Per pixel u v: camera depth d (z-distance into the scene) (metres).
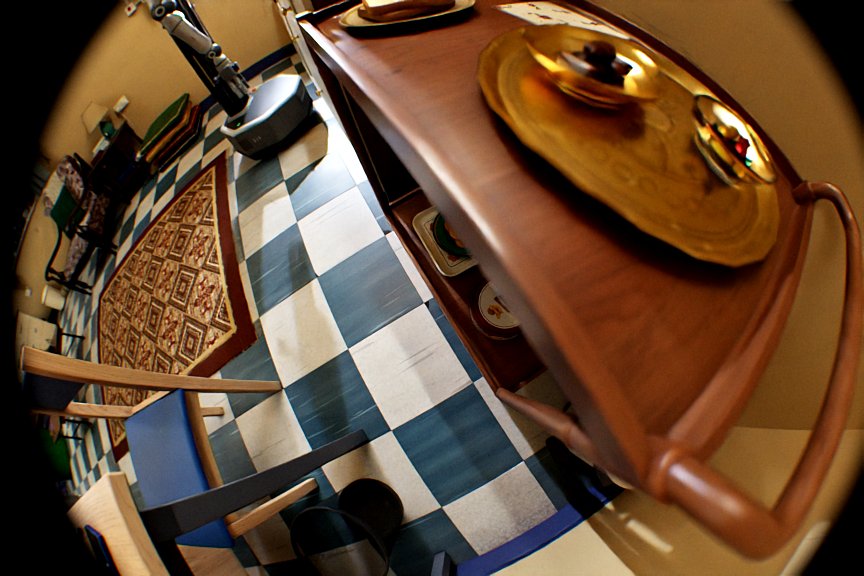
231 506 0.214
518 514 0.676
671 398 0.110
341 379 0.823
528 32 0.169
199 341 0.869
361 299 0.900
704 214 0.139
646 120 0.166
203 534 0.282
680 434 0.101
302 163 1.115
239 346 0.858
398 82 0.188
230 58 1.270
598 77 0.167
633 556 0.335
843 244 0.113
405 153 0.154
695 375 0.112
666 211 0.139
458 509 0.690
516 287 0.112
